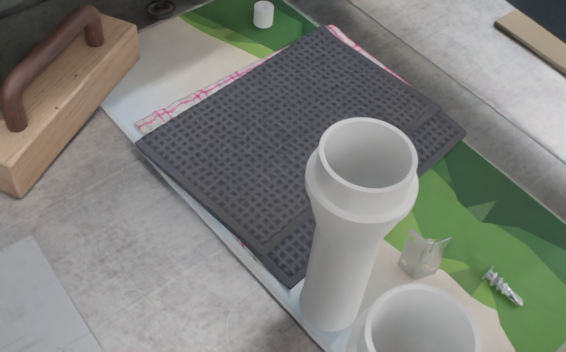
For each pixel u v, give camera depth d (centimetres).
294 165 62.4
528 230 61.3
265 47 74.5
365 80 70.5
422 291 36.4
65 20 60.5
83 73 63.3
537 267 58.8
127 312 53.4
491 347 53.5
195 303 54.4
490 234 60.7
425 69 74.9
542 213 62.7
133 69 70.7
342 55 72.7
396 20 80.1
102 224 58.5
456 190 63.7
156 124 64.8
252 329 53.4
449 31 79.7
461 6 83.1
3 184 58.7
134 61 70.4
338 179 40.2
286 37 75.9
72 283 54.6
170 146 62.7
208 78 70.7
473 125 69.9
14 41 72.7
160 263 56.5
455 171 65.2
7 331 50.3
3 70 69.7
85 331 51.0
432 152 65.7
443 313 37.0
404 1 82.7
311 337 53.2
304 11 79.8
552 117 71.7
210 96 67.0
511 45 79.0
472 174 65.1
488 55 77.4
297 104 67.4
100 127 65.7
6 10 76.3
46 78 62.6
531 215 62.5
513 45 79.1
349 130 43.8
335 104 67.9
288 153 63.2
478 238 60.3
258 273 56.3
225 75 71.2
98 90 65.6
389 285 56.5
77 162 62.7
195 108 65.8
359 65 71.9
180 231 58.7
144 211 59.8
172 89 69.3
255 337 53.0
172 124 64.2
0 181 58.6
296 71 70.5
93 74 63.7
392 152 44.2
